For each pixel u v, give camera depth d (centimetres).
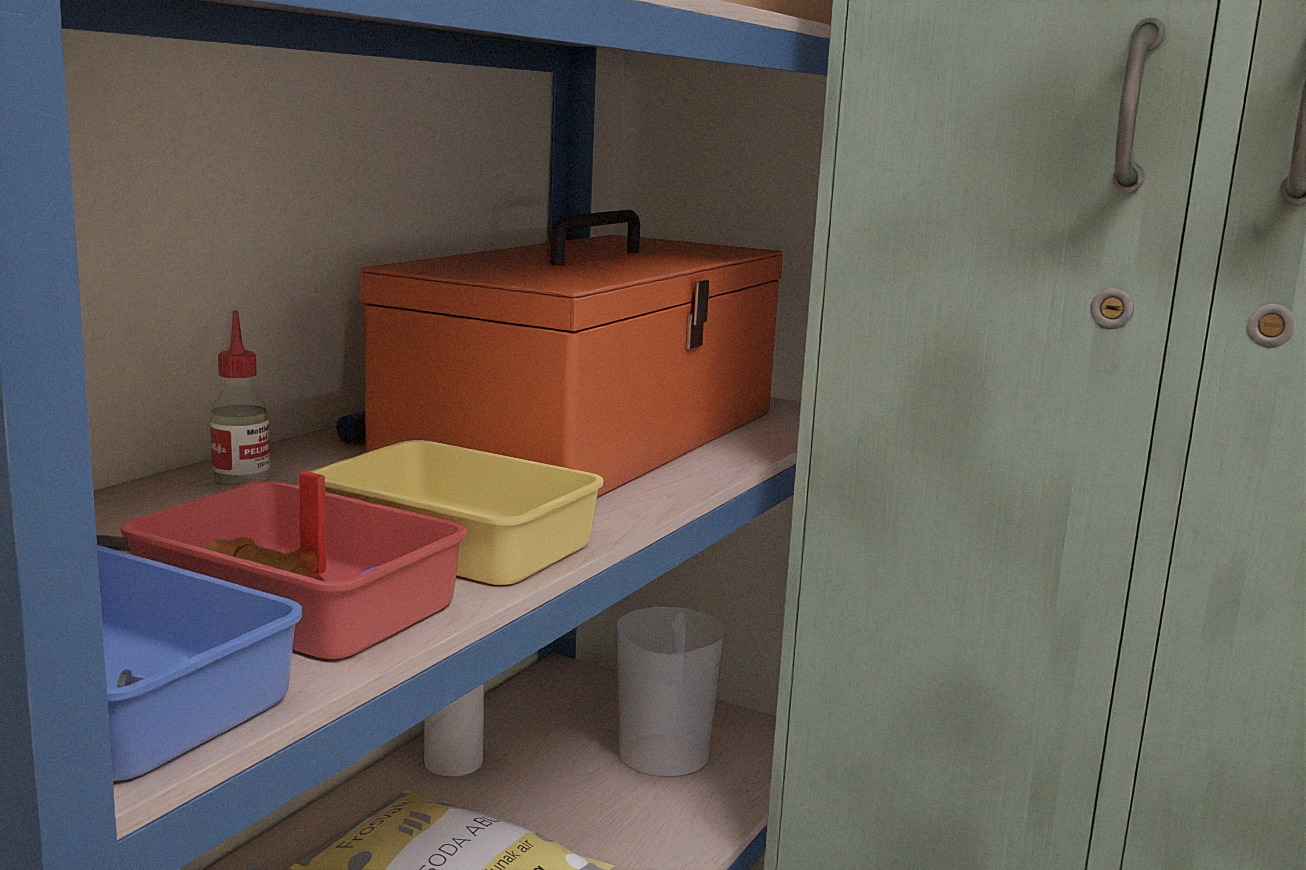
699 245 129.8
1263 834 92.9
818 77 144.4
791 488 118.0
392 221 123.1
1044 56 89.5
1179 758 94.8
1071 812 99.8
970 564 99.7
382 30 116.1
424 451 96.0
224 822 59.4
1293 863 92.3
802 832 112.4
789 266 150.8
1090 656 96.5
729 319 118.8
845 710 107.8
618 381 100.5
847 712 107.7
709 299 114.0
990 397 96.3
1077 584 95.9
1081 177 89.9
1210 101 85.0
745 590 162.7
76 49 90.4
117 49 93.3
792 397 154.0
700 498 102.1
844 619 106.1
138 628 69.9
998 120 91.9
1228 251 86.3
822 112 145.0
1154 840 97.0
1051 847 101.2
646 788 131.2
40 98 44.9
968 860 105.0
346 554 81.9
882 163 96.7
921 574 101.9
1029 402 94.9
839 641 106.7
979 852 104.4
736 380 122.7
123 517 91.1
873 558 103.7
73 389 48.0
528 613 80.5
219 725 60.2
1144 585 93.5
